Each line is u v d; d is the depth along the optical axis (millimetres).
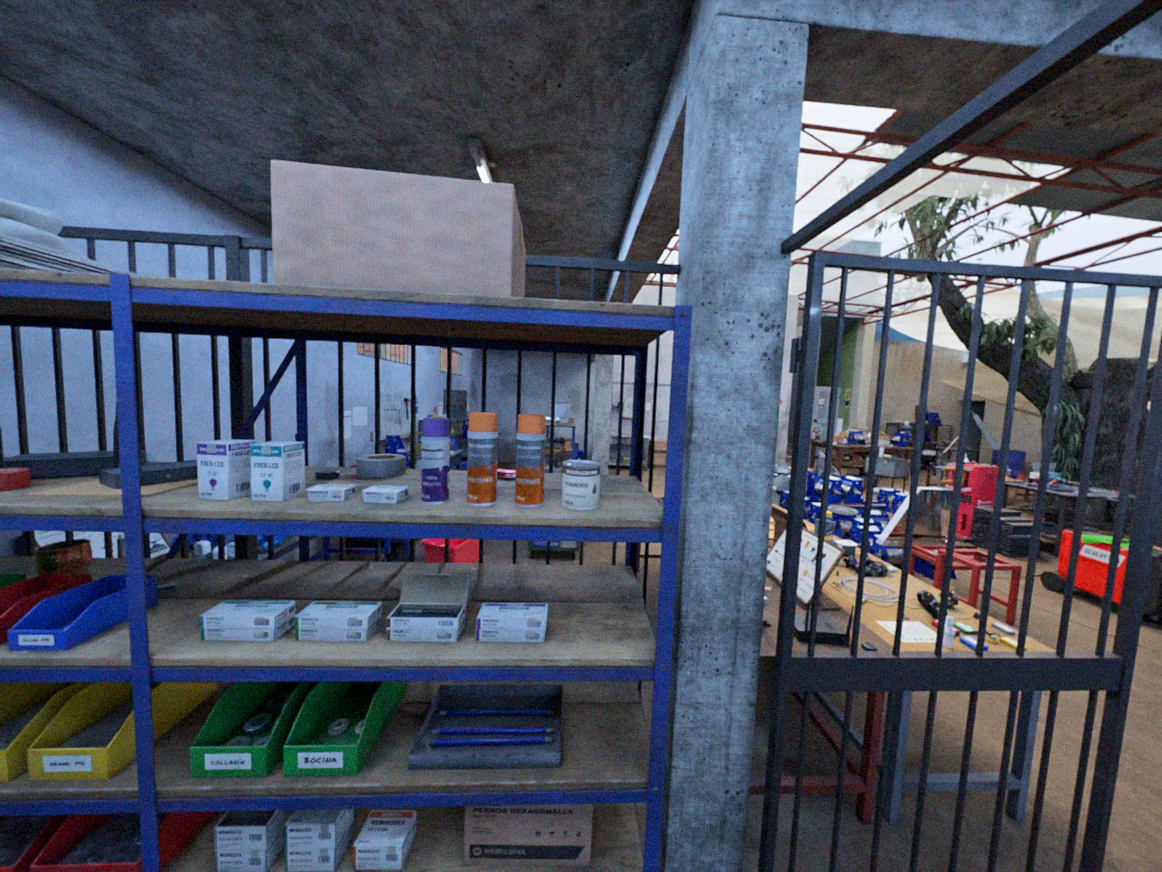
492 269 765
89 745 797
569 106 1585
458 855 888
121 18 1280
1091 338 6636
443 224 748
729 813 1119
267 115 1711
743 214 985
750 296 1003
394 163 2032
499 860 870
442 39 1308
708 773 1105
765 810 1055
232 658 738
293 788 765
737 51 952
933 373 11651
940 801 1692
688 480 1036
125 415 687
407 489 836
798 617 1660
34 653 726
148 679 727
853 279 10988
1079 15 992
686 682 1079
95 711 856
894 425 11714
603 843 924
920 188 5061
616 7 1178
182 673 732
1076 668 1063
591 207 2412
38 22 1307
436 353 6571
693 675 1078
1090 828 1123
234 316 924
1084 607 3494
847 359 11827
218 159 2061
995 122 3964
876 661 1028
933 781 1590
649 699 2204
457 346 1140
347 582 1041
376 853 852
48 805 738
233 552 2122
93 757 758
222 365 2571
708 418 1022
